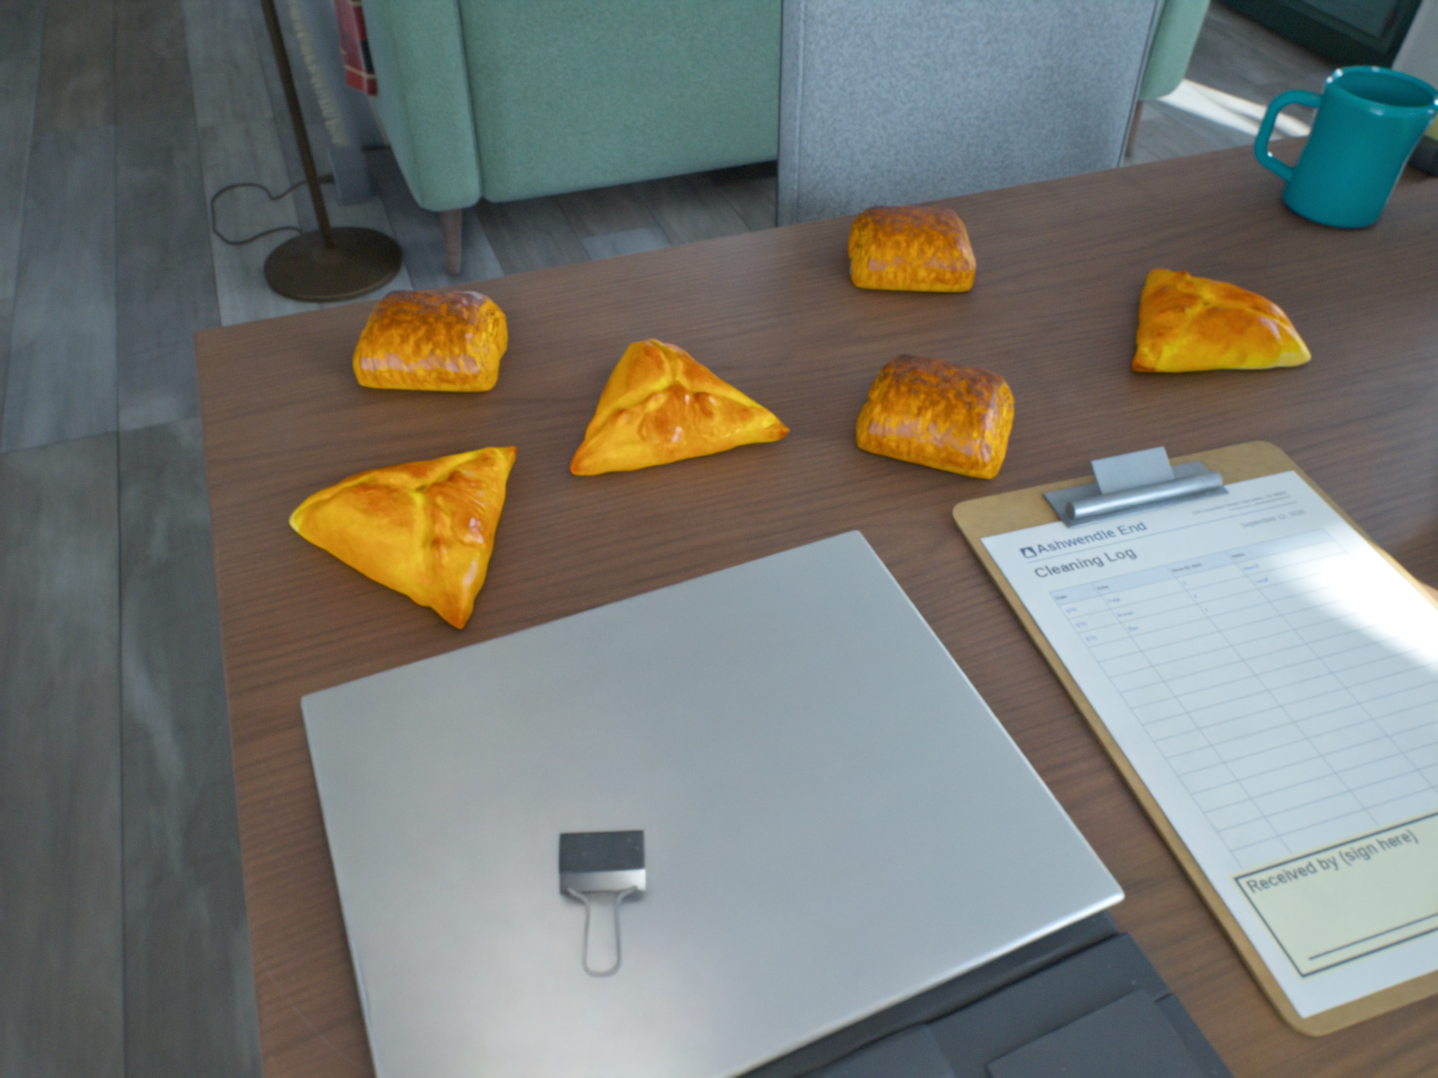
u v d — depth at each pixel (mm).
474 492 593
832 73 936
